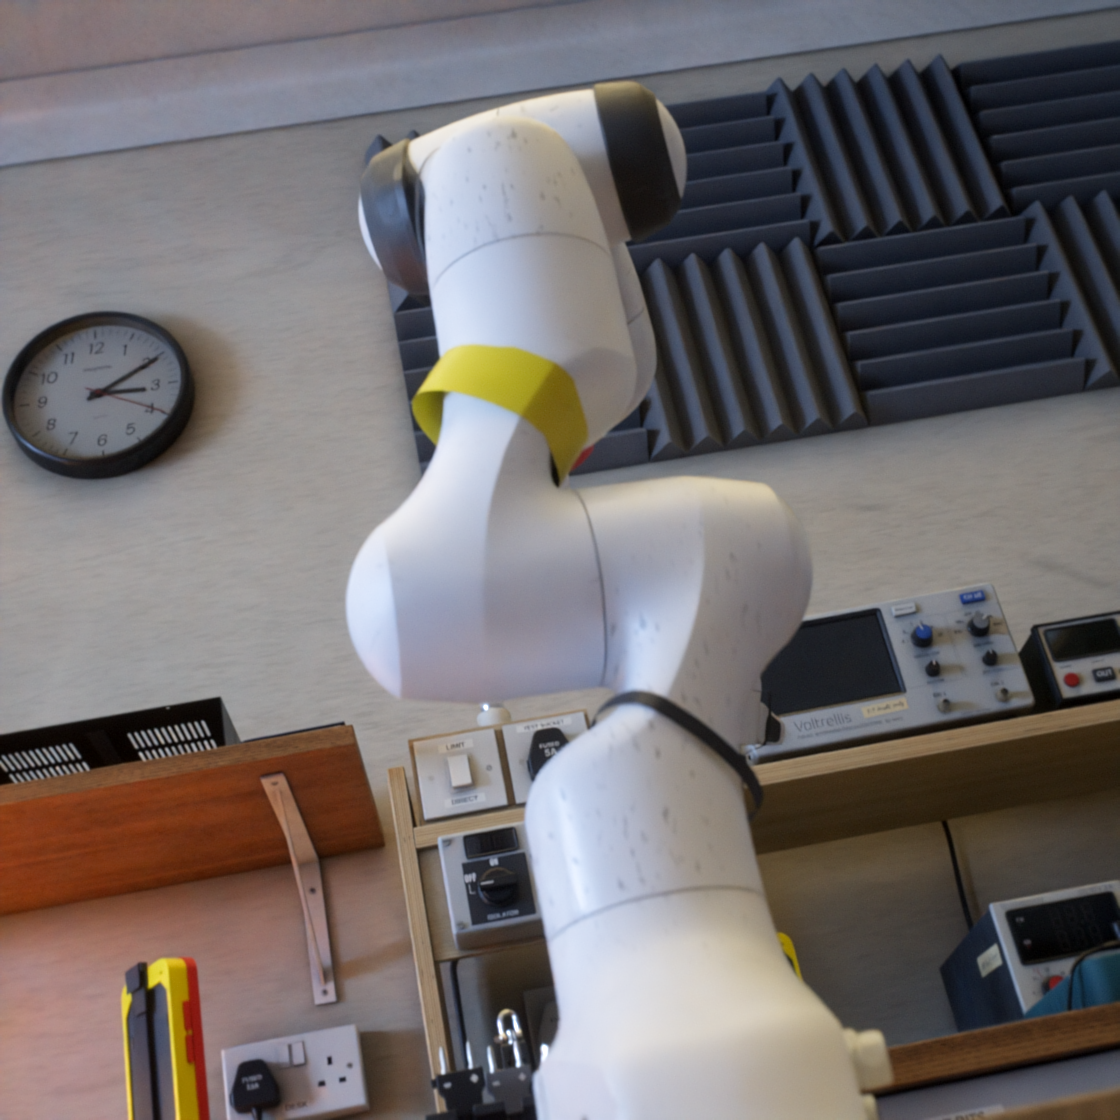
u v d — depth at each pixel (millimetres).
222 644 2046
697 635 836
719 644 842
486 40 2477
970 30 2552
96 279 2322
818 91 2430
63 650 2043
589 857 783
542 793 815
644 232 1077
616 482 2158
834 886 1895
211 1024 1821
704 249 2307
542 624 847
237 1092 1723
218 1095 1785
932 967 1850
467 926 1556
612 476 2163
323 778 1702
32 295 2309
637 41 2511
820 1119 645
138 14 2329
